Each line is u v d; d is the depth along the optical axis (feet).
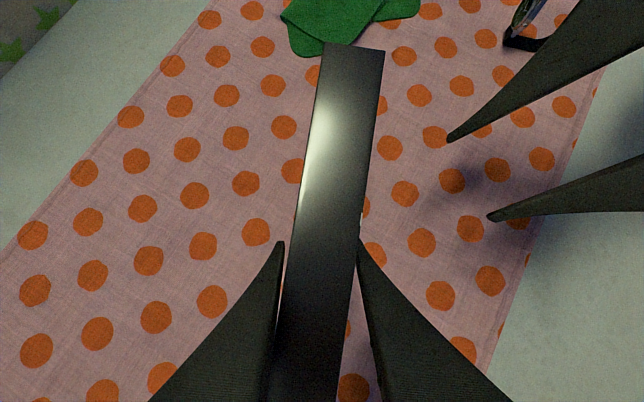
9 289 0.752
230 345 0.259
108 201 0.813
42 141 0.854
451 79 0.938
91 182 0.825
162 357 0.723
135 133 0.863
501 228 0.826
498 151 0.883
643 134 0.915
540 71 0.328
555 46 0.319
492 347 0.751
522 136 0.897
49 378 0.706
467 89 0.931
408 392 0.220
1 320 0.734
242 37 0.953
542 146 0.891
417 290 0.780
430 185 0.849
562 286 0.797
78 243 0.784
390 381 0.230
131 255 0.779
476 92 0.927
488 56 0.962
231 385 0.225
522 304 0.783
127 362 0.720
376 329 0.277
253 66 0.928
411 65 0.939
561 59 0.318
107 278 0.764
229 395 0.218
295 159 0.853
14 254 0.773
